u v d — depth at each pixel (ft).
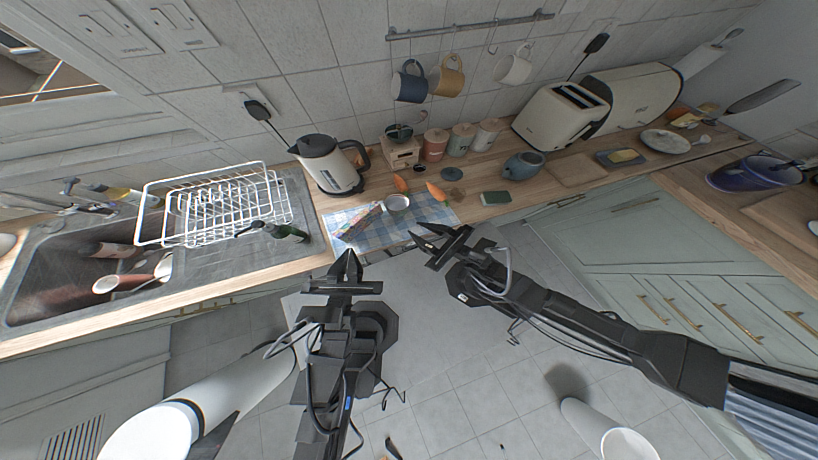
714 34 2.389
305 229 1.913
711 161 2.329
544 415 3.354
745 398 2.306
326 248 1.804
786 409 2.098
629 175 2.226
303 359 1.685
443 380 3.579
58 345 2.312
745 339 2.293
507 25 1.570
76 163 1.597
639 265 2.973
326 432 0.730
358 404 1.546
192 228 1.917
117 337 3.233
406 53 1.547
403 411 3.378
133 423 1.949
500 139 2.510
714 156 2.369
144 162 1.787
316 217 1.951
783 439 2.167
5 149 1.526
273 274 1.693
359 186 2.077
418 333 1.778
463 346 1.730
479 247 0.840
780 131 2.350
